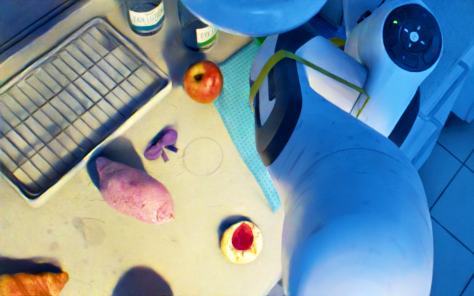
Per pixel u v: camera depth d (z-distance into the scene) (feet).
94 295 2.771
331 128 1.673
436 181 6.621
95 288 2.786
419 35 2.253
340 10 3.574
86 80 3.265
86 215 2.937
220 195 3.106
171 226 2.985
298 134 1.701
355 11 2.879
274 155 1.725
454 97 5.426
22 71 3.160
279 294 4.268
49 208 2.921
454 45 3.858
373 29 2.286
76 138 3.100
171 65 3.419
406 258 1.276
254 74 2.275
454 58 3.808
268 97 1.932
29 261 2.791
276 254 3.012
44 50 3.248
